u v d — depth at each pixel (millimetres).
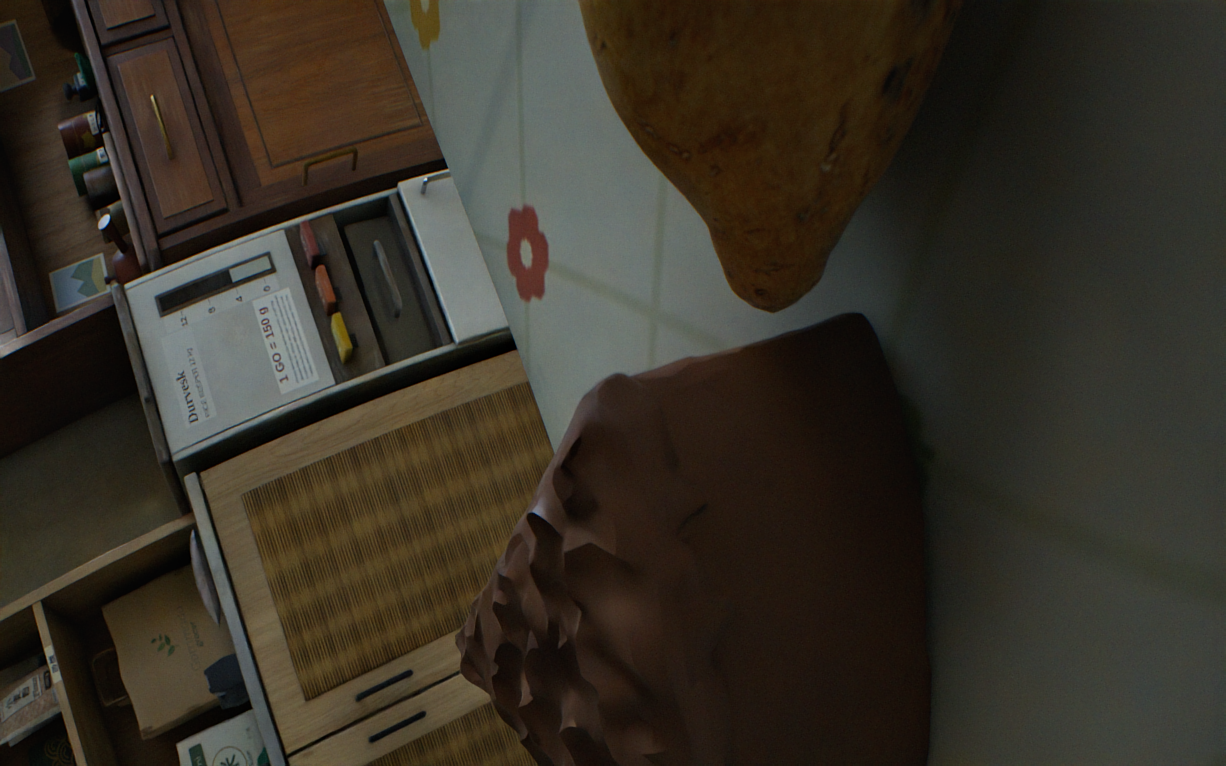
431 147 1271
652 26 76
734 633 96
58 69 1510
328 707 1195
